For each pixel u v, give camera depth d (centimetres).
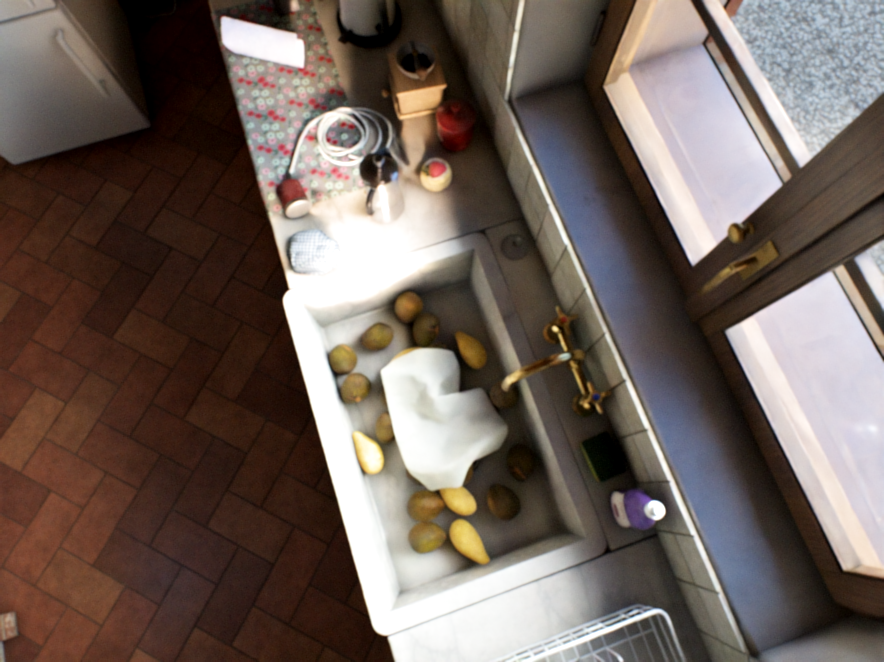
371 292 147.8
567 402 132.4
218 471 215.0
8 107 219.2
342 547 207.6
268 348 228.7
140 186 248.6
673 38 130.9
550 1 107.6
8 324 230.9
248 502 211.9
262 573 205.0
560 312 126.8
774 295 88.5
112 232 242.4
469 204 146.7
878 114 62.7
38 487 213.1
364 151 150.8
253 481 214.0
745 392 104.5
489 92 140.3
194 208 245.8
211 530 209.3
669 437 110.5
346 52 159.8
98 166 251.3
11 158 242.5
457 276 157.5
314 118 153.6
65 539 208.1
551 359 114.3
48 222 243.7
